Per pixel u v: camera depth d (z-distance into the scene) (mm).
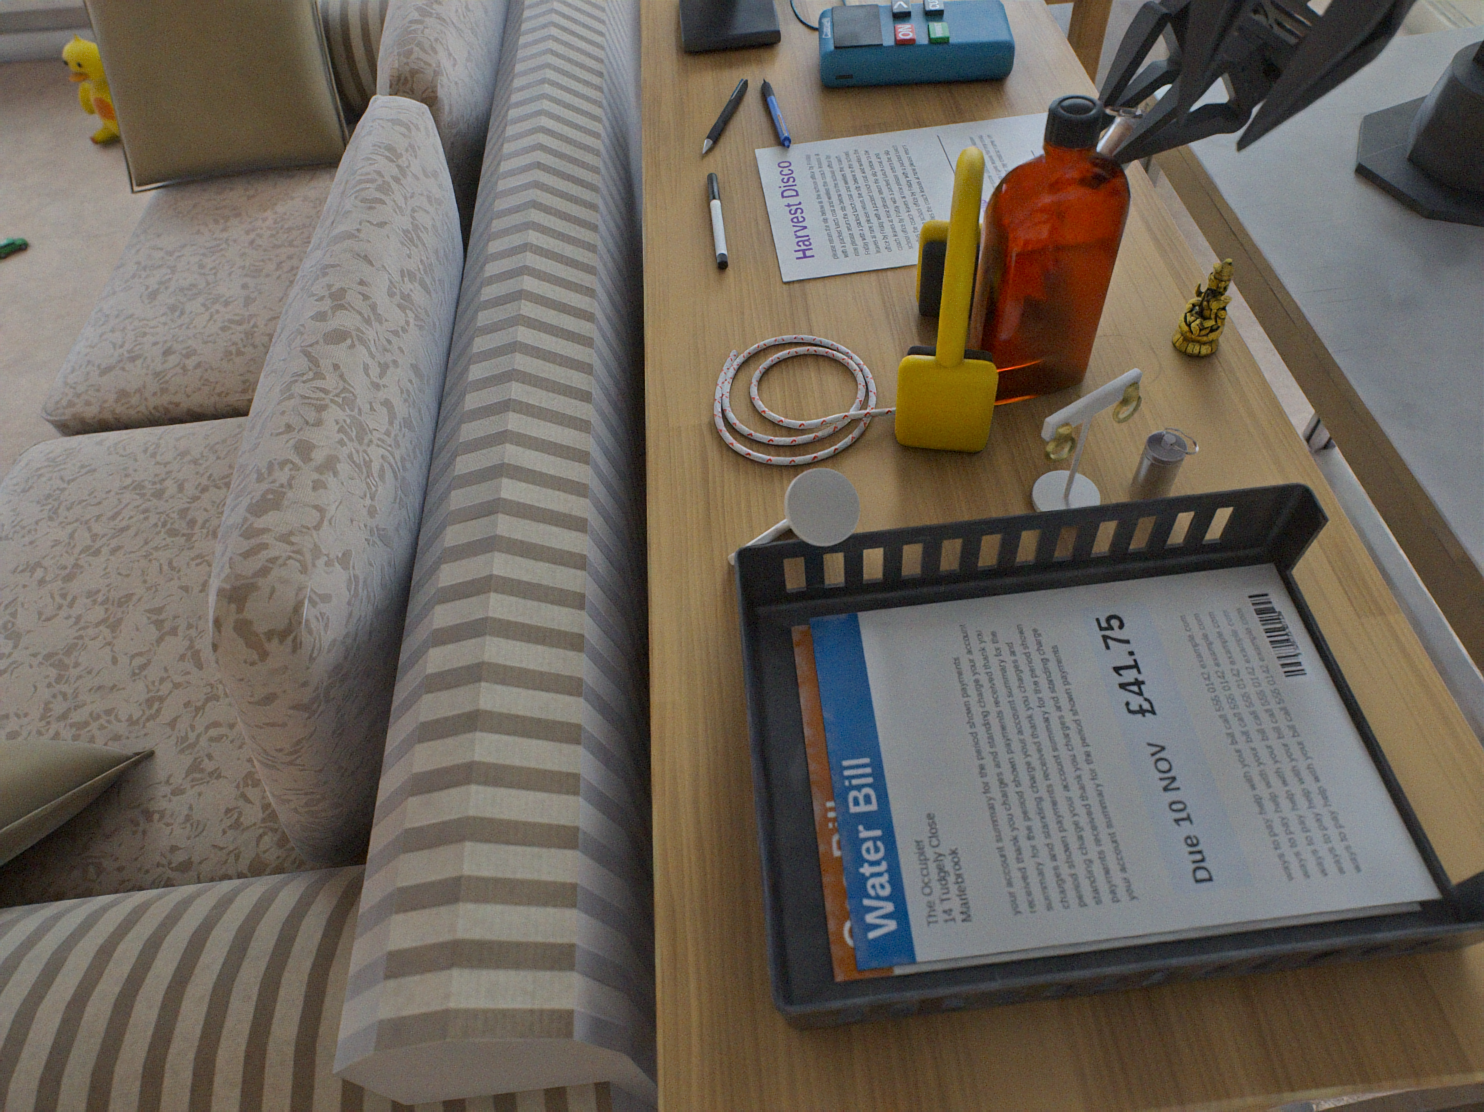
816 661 565
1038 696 542
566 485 703
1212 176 875
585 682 618
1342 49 375
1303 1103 982
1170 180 959
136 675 999
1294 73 387
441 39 1010
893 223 825
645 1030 628
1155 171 1056
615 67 1161
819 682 556
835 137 915
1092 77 1446
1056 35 1009
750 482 660
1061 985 453
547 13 1116
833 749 531
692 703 561
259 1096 619
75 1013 650
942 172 867
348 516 634
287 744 635
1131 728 527
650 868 737
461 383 767
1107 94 598
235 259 1439
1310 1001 447
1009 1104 429
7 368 2035
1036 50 993
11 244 2277
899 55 936
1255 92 552
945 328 587
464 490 680
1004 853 490
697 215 852
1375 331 741
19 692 997
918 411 632
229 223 1499
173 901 729
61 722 971
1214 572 585
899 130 916
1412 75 956
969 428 637
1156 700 536
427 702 580
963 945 465
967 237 563
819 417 693
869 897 481
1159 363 706
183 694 981
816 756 530
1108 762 516
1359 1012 443
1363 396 701
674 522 643
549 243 858
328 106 1540
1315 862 478
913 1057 443
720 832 513
